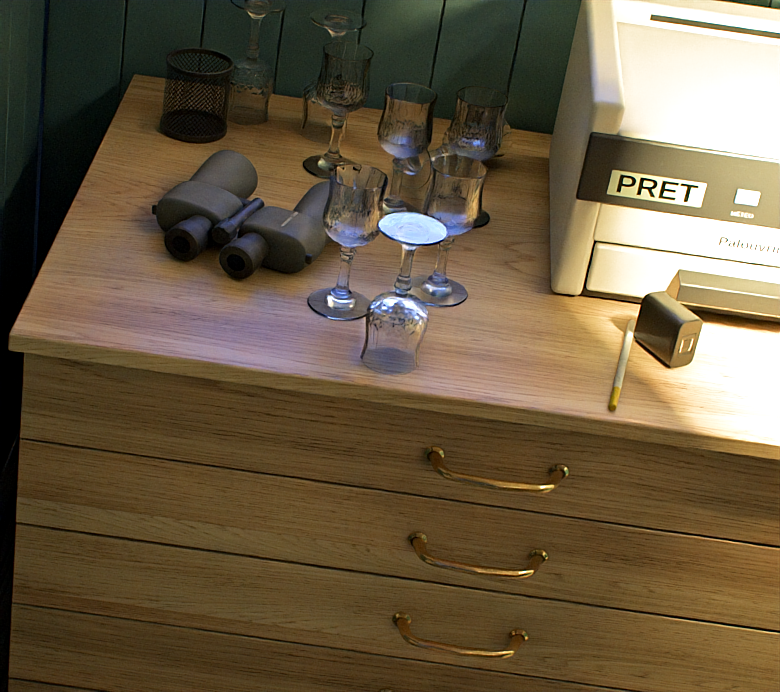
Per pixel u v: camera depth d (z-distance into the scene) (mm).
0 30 2214
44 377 1937
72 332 1914
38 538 2053
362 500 1995
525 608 2060
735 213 2031
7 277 2503
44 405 1956
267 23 2457
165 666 2142
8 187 2411
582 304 2104
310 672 2132
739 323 2114
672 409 1937
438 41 2456
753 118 2069
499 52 2457
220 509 2015
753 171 2003
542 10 2421
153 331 1936
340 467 1974
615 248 2069
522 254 2189
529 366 1974
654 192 2024
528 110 2499
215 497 2006
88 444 1980
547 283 2136
